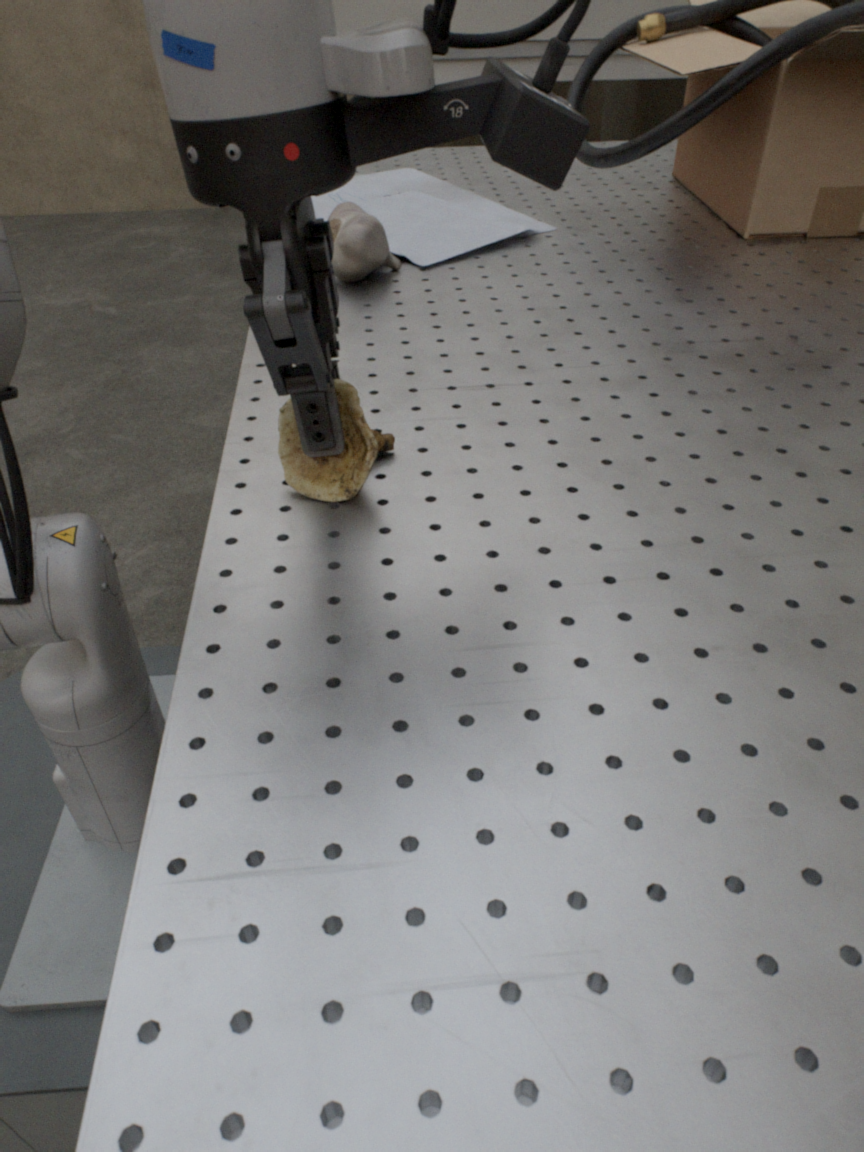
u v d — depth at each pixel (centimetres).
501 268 69.8
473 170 96.5
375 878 25.8
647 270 68.9
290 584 37.1
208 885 25.6
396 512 41.5
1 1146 66.6
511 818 27.4
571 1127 20.4
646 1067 21.5
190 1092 21.1
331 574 37.7
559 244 74.6
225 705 31.5
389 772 28.9
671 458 45.3
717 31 83.9
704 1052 21.7
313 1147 20.2
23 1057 60.5
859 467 44.3
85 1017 62.7
